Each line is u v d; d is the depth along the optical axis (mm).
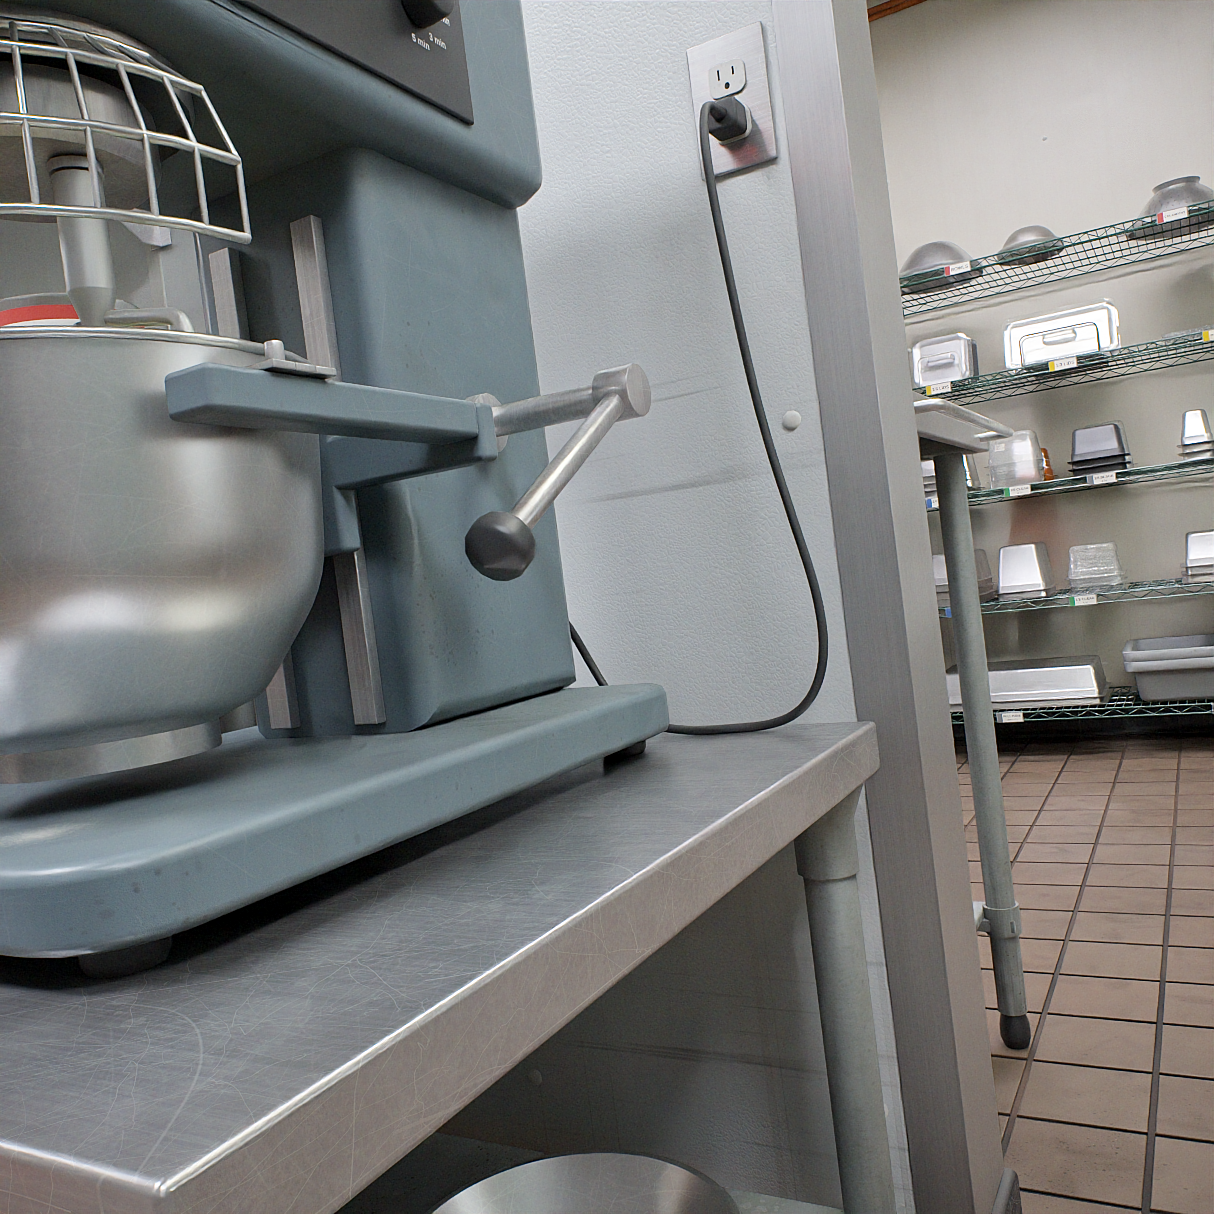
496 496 788
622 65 954
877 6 3751
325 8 625
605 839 556
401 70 683
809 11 866
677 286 945
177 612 501
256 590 533
